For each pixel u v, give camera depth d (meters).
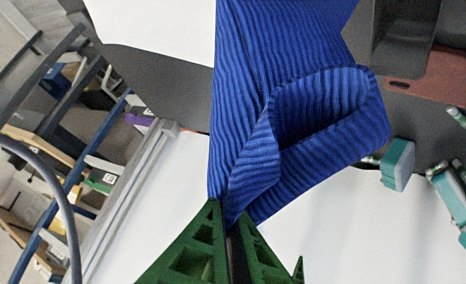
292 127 0.085
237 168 0.080
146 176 0.749
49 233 0.952
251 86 0.086
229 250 0.073
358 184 0.571
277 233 0.551
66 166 1.215
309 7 0.095
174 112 0.700
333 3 0.187
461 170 0.406
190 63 0.488
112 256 0.633
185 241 0.056
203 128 0.719
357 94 0.076
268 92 0.087
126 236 0.651
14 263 1.534
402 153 0.413
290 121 0.083
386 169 0.424
